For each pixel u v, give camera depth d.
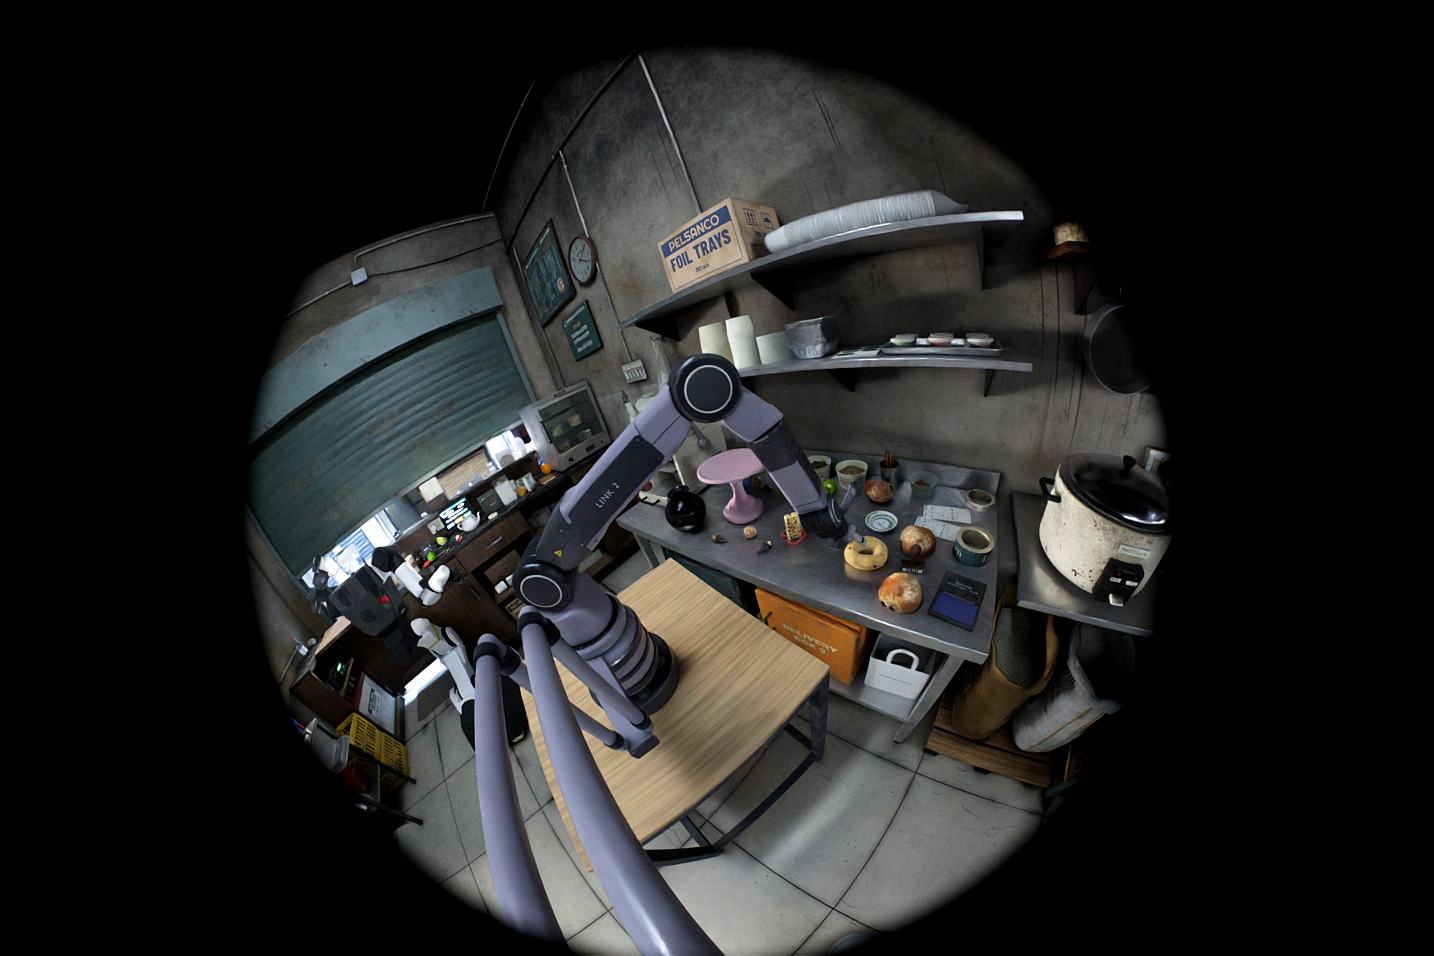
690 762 0.421
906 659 0.895
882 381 0.837
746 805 0.854
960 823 0.502
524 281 1.831
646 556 1.411
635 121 0.646
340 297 0.942
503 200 1.407
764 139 0.534
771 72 0.341
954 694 0.868
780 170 0.590
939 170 0.351
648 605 0.792
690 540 1.027
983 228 0.301
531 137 0.891
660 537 1.094
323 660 1.042
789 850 0.658
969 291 0.510
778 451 0.388
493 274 1.790
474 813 0.845
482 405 1.997
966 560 0.581
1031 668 0.547
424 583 1.031
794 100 0.394
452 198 1.125
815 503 0.436
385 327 1.217
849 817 0.701
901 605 0.546
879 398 0.876
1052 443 0.532
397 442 1.558
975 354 0.458
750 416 0.358
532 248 1.523
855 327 0.794
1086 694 0.326
